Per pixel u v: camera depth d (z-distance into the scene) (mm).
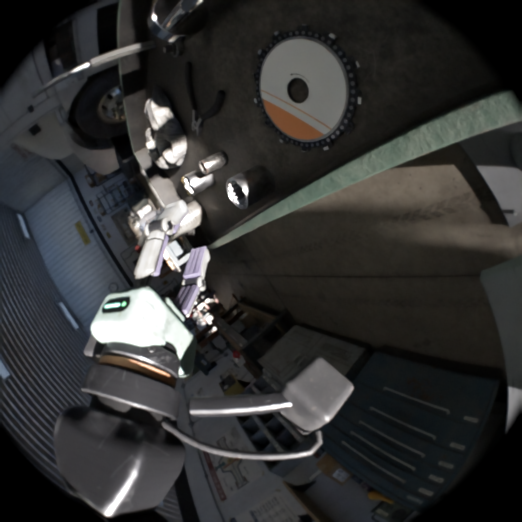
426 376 948
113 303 79
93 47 643
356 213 1062
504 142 281
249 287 3643
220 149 283
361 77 95
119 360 65
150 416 58
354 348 1682
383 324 1377
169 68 233
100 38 680
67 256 6301
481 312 646
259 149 222
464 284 696
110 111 1417
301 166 192
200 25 125
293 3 76
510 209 370
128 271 7416
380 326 1419
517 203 332
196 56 181
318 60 103
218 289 6764
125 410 53
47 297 5016
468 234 590
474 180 469
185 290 149
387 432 806
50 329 4287
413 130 59
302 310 2436
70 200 6404
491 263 532
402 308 1138
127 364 65
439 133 51
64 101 890
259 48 127
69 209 6388
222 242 344
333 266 1501
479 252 571
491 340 615
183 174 472
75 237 6494
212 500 1131
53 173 5351
